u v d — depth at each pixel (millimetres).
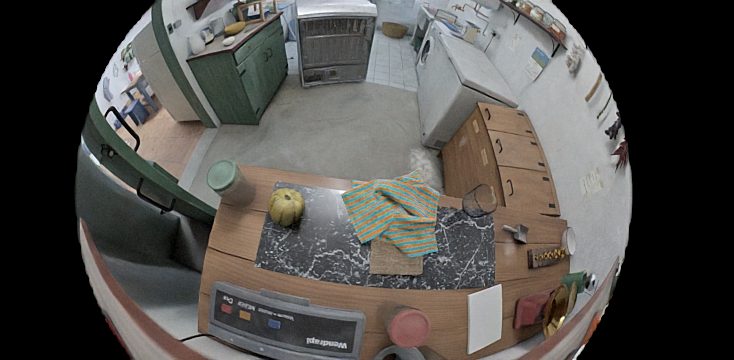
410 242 481
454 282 470
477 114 1083
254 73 1279
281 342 320
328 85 1972
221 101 1342
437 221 537
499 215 569
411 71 2286
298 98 1851
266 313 342
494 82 1033
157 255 939
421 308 439
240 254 447
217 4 761
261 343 314
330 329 345
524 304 413
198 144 1532
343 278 455
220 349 312
